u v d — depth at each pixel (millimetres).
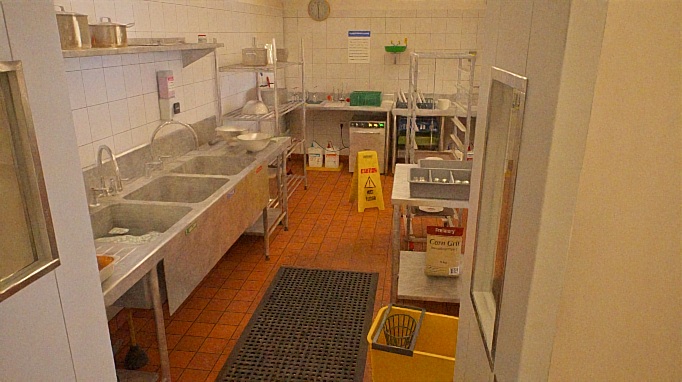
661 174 978
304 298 3468
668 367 1105
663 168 974
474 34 6419
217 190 2992
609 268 1052
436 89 6699
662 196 991
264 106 4677
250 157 3789
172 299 2324
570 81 540
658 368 1109
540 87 610
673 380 1113
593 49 528
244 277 3780
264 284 3676
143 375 2350
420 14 6433
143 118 3306
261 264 3994
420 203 2790
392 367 2307
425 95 6722
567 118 553
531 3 664
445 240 3214
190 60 3812
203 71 4219
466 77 6598
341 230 4691
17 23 1023
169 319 3221
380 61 6685
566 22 525
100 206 2705
